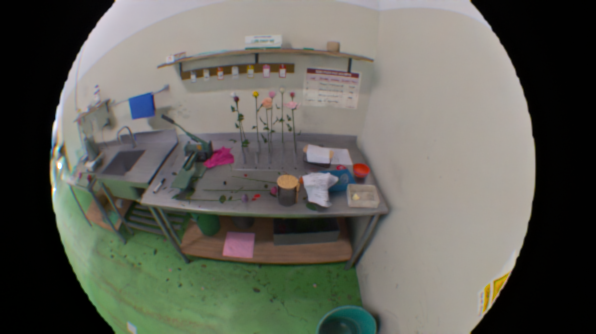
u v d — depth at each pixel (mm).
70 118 1112
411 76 838
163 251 1566
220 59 1226
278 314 1244
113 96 1226
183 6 897
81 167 1182
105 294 778
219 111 1470
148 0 713
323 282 1496
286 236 1509
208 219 1471
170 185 1142
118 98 1255
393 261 995
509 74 142
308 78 1343
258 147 1429
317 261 1468
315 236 1542
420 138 829
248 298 1342
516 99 154
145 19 855
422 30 620
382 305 982
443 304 447
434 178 720
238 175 1261
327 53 1061
